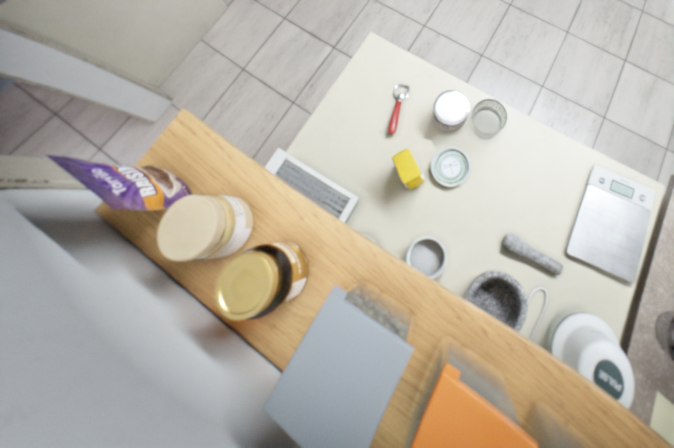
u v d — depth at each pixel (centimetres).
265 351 45.1
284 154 92.4
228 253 47.9
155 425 31.4
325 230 51.9
